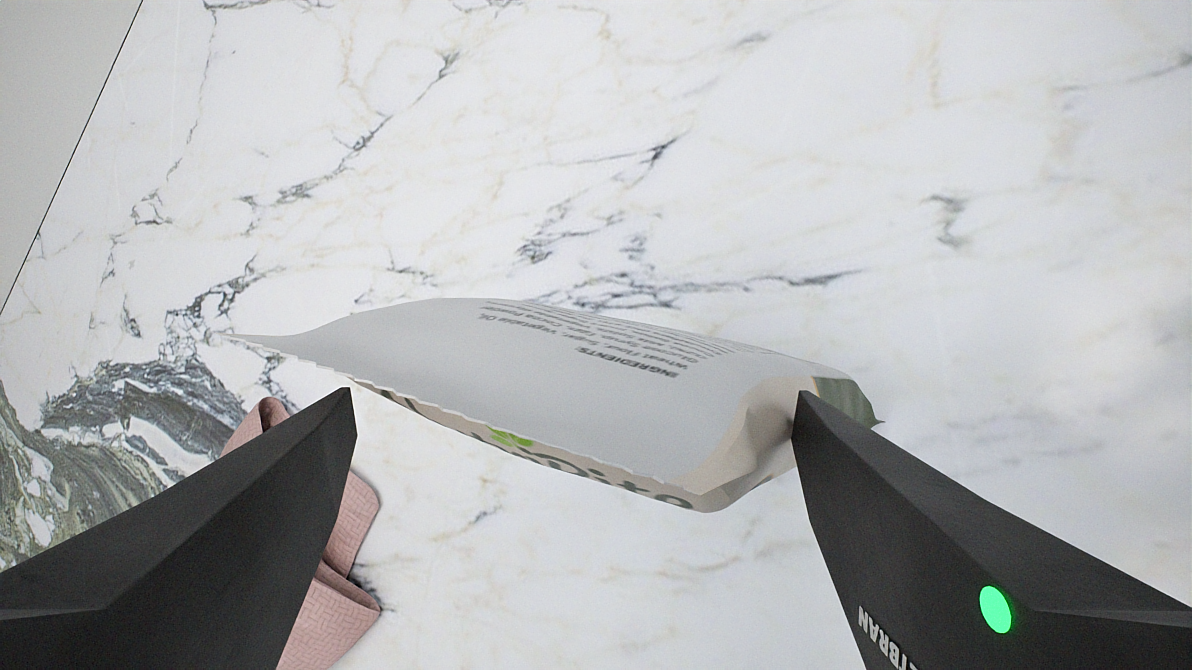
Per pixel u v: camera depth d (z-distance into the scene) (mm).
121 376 439
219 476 94
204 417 401
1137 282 211
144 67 446
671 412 94
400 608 330
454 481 320
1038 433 220
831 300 250
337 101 368
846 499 106
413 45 346
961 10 237
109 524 83
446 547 320
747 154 267
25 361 490
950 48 238
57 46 434
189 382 409
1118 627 61
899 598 94
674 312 277
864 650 104
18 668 61
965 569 80
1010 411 224
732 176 269
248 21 403
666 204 281
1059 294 220
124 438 434
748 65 269
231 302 396
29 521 476
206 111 416
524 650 298
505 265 314
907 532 91
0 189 460
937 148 238
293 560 104
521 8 318
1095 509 213
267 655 99
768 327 260
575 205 300
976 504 90
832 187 252
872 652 101
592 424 93
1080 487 215
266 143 391
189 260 415
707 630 264
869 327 244
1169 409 206
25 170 463
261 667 98
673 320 277
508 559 305
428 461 327
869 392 243
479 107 326
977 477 227
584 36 302
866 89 249
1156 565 205
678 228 278
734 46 272
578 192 299
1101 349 214
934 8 241
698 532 267
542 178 308
